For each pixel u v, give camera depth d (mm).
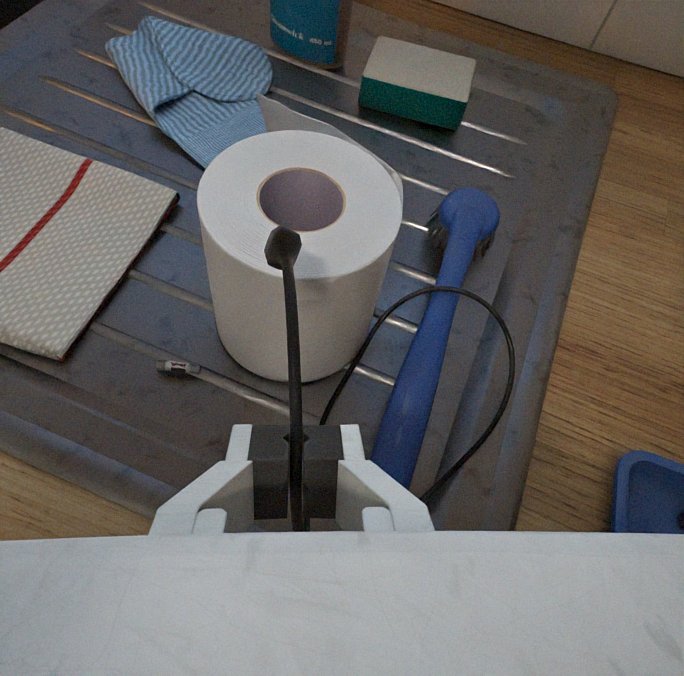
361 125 467
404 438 300
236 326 294
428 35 534
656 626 82
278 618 79
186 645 75
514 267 396
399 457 295
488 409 330
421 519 109
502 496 302
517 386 341
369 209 267
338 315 274
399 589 85
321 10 455
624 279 401
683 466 308
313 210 300
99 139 423
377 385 338
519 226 423
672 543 97
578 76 522
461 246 351
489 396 335
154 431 303
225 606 81
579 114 495
